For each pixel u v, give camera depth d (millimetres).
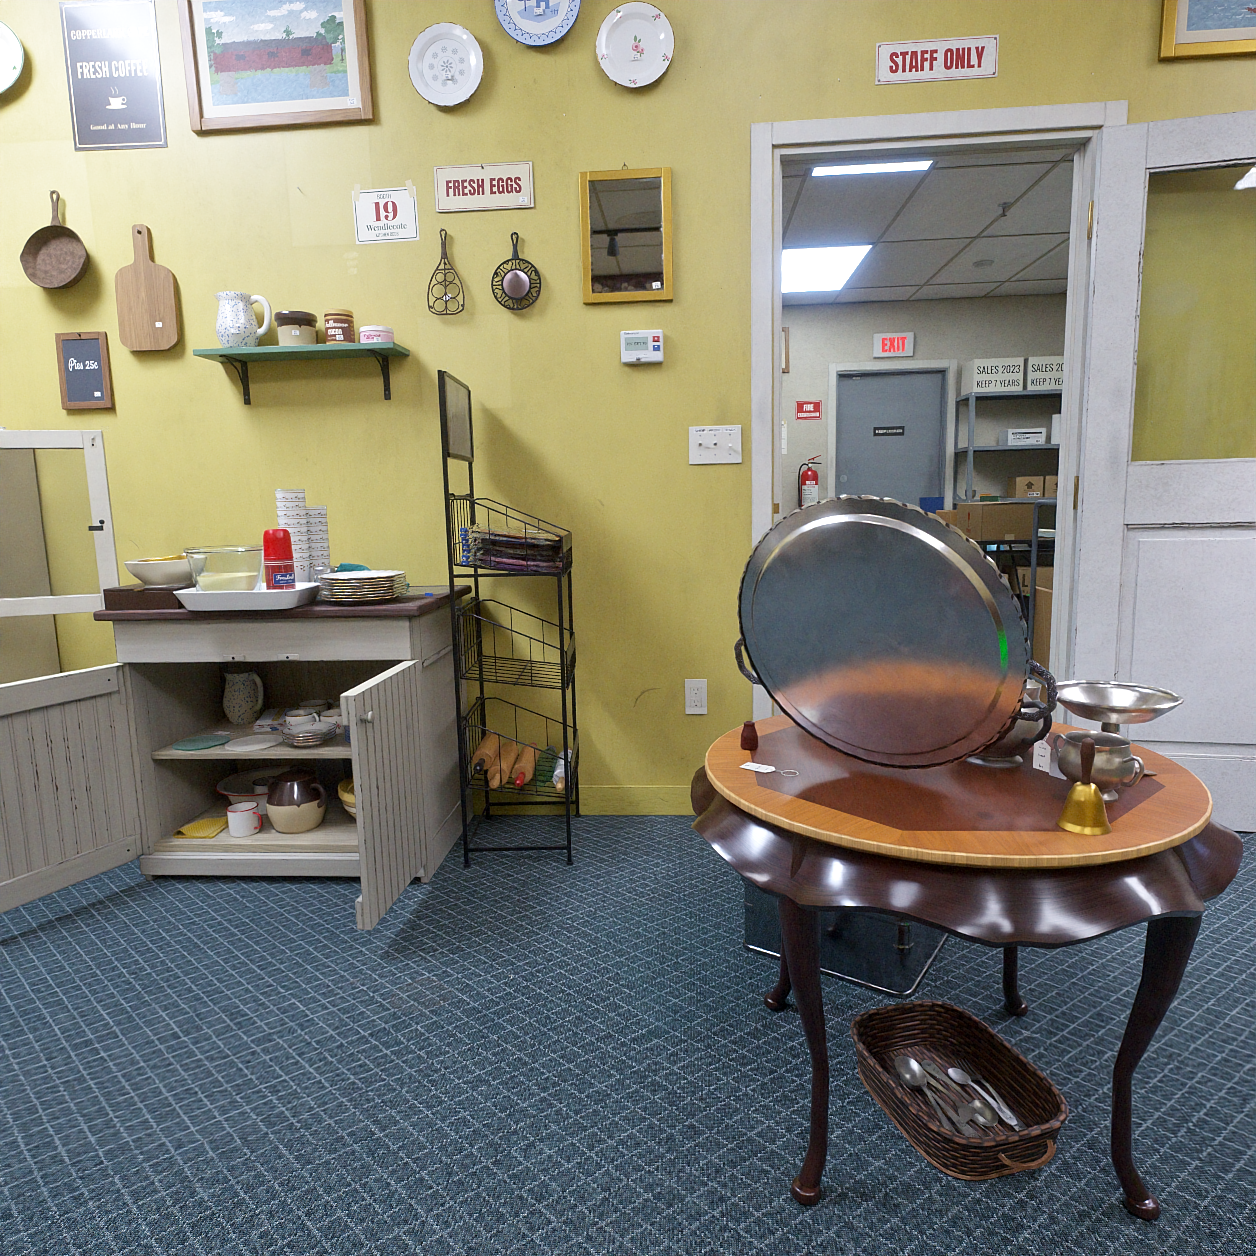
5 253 2715
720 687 2747
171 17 2575
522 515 2714
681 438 2642
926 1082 1491
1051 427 7103
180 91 2603
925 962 1859
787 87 2476
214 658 2289
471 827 2751
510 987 1843
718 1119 1439
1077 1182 1293
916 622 1194
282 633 2265
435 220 2603
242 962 1973
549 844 2599
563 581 2735
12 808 2102
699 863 2438
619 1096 1500
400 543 2756
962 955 1925
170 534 2809
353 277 2645
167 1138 1430
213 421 2743
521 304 2620
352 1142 1409
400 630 2240
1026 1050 1597
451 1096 1511
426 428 2696
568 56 2508
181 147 2627
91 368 2736
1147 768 1347
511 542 2346
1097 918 1027
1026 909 1055
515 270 2589
